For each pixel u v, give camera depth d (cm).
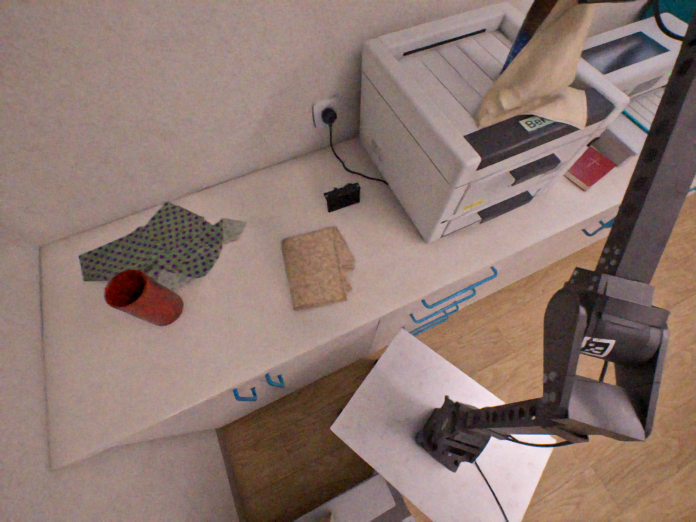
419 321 100.0
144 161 74.8
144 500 80.6
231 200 87.6
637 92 91.3
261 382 87.6
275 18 61.6
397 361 81.0
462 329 162.0
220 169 86.7
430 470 70.7
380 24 72.0
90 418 63.9
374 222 84.4
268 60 67.8
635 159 94.2
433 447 66.7
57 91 56.1
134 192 80.8
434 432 66.2
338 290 74.5
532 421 36.7
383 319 88.4
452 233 82.9
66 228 80.8
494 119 64.2
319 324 72.4
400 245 81.4
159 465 91.8
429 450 66.8
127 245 81.2
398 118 68.3
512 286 172.3
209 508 107.3
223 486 122.8
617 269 29.6
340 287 74.7
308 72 74.1
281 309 73.9
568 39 50.9
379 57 67.3
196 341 70.7
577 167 89.9
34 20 47.5
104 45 53.7
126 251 80.4
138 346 70.2
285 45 66.7
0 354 60.6
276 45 65.9
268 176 91.3
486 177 62.9
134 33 54.1
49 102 57.0
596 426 27.9
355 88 83.8
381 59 67.0
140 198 83.1
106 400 65.4
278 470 135.4
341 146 96.4
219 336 71.2
